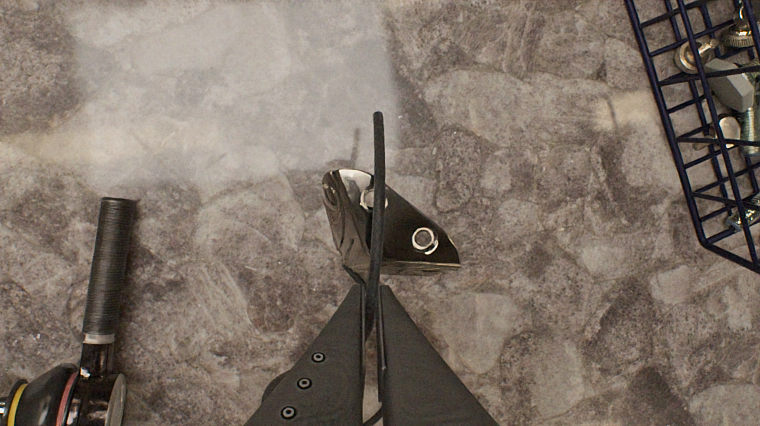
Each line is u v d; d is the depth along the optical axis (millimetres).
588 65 309
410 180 308
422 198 310
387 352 168
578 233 321
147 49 285
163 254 300
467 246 316
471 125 307
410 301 317
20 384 272
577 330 329
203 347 309
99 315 276
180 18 285
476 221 314
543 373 331
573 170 316
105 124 288
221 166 297
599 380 335
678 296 333
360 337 175
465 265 317
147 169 293
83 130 287
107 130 289
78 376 273
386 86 300
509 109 308
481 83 304
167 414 312
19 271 294
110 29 282
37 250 293
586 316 329
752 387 347
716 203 327
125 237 282
